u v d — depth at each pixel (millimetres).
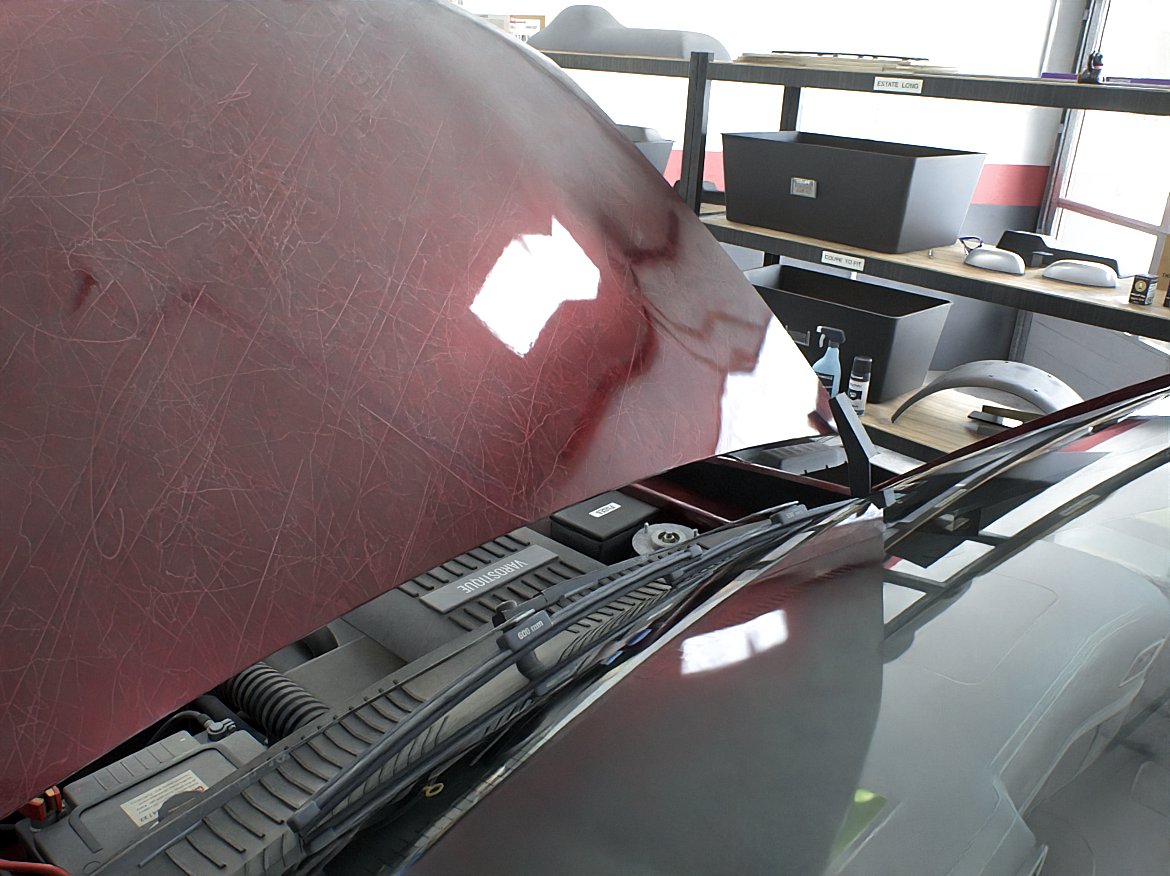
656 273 1520
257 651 878
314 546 954
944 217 3297
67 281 944
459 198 1334
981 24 5548
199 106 1164
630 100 5558
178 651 840
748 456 4298
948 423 3339
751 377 1537
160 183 1072
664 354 1411
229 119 1178
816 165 3293
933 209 3227
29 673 776
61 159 1021
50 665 786
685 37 3776
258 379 1008
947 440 3187
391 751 865
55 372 894
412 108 1389
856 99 5650
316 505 976
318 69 1322
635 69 3709
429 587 1556
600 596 1086
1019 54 5625
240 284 1056
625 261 1476
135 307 975
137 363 943
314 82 1301
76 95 1078
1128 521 2732
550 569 1632
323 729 968
